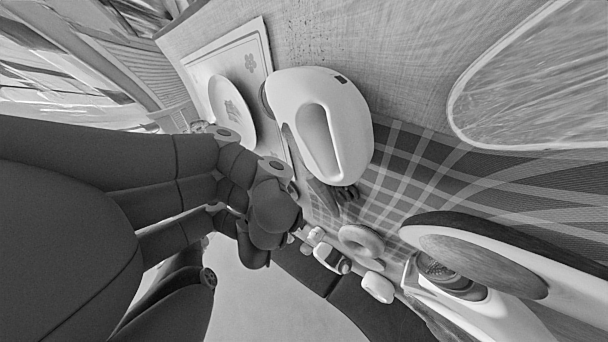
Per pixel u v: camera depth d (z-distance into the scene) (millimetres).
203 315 66
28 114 1359
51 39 1212
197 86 356
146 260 70
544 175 92
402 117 123
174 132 707
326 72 110
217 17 172
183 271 79
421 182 146
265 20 135
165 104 1632
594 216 98
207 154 76
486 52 60
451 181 121
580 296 96
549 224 108
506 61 60
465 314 151
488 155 96
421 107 105
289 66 161
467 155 102
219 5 160
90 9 1323
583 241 108
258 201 69
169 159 56
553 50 57
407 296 299
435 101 96
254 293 1030
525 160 91
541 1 68
